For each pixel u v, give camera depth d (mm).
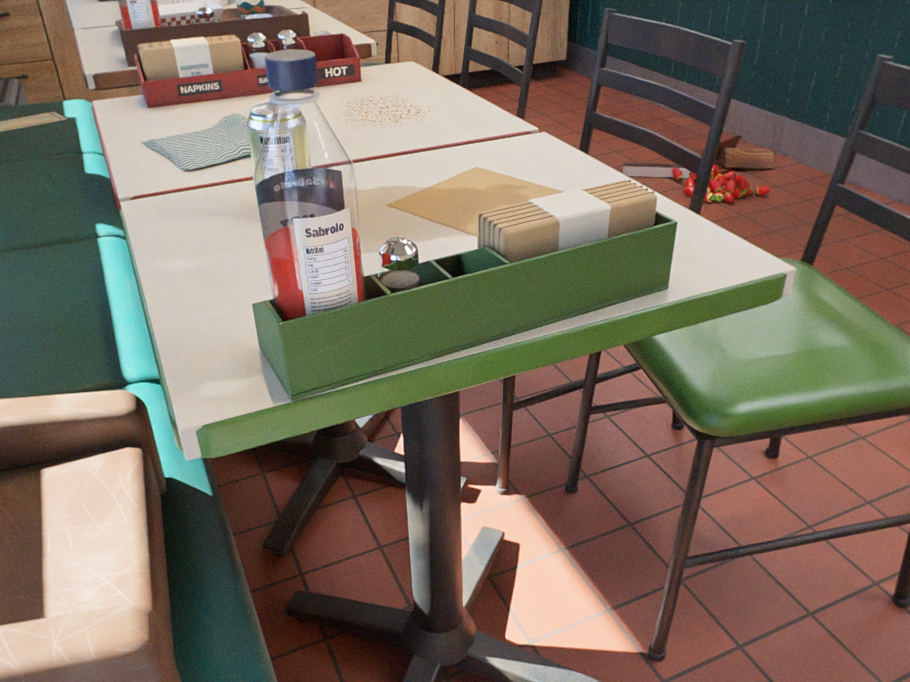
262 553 1485
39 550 746
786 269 792
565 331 702
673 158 1540
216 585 854
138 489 821
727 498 1584
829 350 1140
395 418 1826
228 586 863
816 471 1645
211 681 740
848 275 2373
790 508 1557
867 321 1210
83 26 1971
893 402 1086
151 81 1314
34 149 2060
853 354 1131
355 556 1474
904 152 1216
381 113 1280
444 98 1348
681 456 1694
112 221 1670
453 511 1078
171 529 904
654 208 732
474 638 1238
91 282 1423
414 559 1135
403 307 627
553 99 4054
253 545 1502
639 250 719
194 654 763
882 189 2882
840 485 1609
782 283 791
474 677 1255
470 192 982
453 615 1188
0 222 1654
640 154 3321
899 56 2704
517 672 1200
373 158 1105
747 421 1044
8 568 728
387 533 1522
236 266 822
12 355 1214
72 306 1347
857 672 1249
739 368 1107
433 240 866
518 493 1608
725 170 3112
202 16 1622
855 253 2497
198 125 1244
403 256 640
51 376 1166
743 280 774
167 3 2241
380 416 1779
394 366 651
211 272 811
